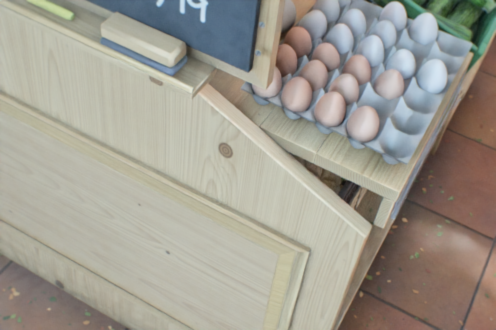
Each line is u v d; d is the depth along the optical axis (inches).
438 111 39.84
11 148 50.11
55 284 62.86
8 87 45.65
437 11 47.31
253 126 37.34
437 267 68.71
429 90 39.11
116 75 39.18
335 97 35.88
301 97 36.59
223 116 36.86
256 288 45.60
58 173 49.01
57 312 61.36
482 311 65.84
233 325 50.40
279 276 43.62
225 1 31.05
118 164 44.77
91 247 53.82
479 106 85.43
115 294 57.82
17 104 45.87
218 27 32.26
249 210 41.03
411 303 65.65
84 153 45.76
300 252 40.81
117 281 55.36
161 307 54.39
